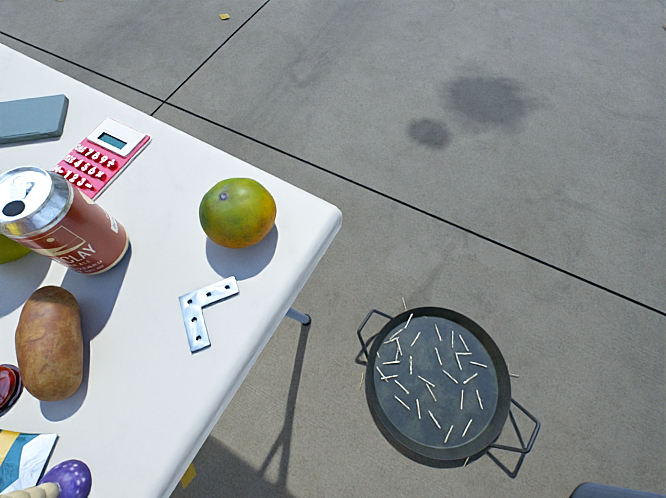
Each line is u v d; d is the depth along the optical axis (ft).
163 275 1.275
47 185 0.982
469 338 3.497
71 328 1.073
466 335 3.510
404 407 3.246
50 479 0.962
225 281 1.247
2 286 1.266
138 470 1.017
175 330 1.189
